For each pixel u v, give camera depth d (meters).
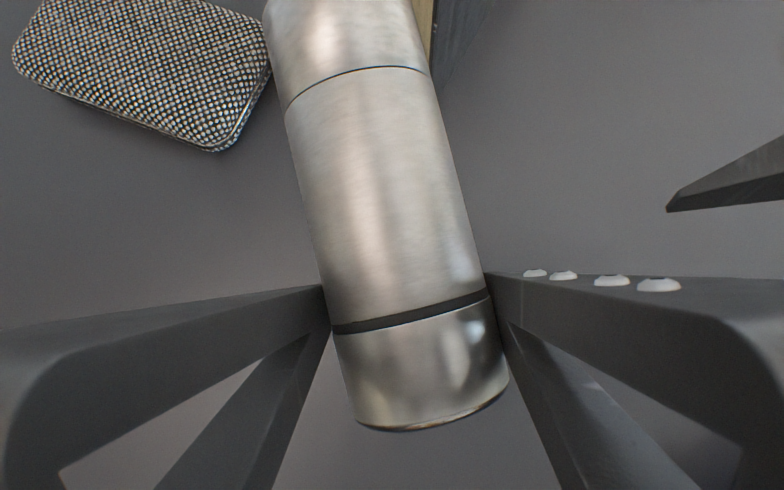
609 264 0.279
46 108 0.322
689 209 0.085
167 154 0.309
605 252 0.281
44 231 0.300
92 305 0.287
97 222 0.300
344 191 0.084
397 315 0.080
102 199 0.304
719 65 0.307
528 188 0.293
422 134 0.087
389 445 0.261
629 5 0.321
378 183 0.082
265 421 0.072
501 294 0.089
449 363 0.080
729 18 0.315
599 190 0.290
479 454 0.257
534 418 0.076
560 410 0.068
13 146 0.316
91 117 0.318
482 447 0.258
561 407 0.068
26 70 0.294
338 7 0.085
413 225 0.082
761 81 0.303
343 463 0.259
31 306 0.289
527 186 0.293
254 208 0.298
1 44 0.336
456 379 0.080
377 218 0.082
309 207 0.092
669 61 0.309
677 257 0.278
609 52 0.313
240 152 0.307
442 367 0.080
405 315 0.080
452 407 0.079
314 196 0.089
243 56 0.286
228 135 0.290
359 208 0.083
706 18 0.316
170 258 0.292
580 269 0.279
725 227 0.281
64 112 0.320
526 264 0.281
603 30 0.317
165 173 0.306
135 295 0.287
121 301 0.287
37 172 0.310
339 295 0.087
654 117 0.300
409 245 0.082
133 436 0.268
